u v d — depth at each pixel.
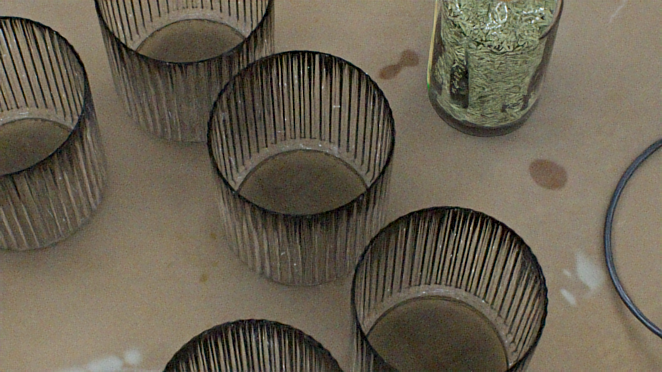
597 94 0.870
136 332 0.813
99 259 0.830
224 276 0.826
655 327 0.804
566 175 0.850
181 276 0.826
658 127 0.862
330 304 0.820
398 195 0.845
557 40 0.884
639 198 0.844
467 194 0.845
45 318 0.816
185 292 0.822
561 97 0.869
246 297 0.821
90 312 0.818
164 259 0.830
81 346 0.810
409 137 0.859
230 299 0.821
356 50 0.881
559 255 0.831
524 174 0.850
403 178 0.849
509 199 0.844
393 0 0.894
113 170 0.851
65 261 0.829
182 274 0.826
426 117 0.864
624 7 0.893
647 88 0.872
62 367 0.806
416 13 0.891
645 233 0.836
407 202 0.843
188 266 0.828
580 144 0.857
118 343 0.811
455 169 0.851
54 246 0.833
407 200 0.844
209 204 0.843
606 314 0.818
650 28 0.887
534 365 0.806
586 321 0.816
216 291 0.823
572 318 0.817
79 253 0.831
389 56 0.879
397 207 0.842
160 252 0.831
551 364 0.807
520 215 0.840
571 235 0.836
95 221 0.839
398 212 0.841
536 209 0.842
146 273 0.827
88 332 0.813
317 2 0.894
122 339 0.812
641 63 0.878
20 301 0.820
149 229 0.837
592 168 0.852
